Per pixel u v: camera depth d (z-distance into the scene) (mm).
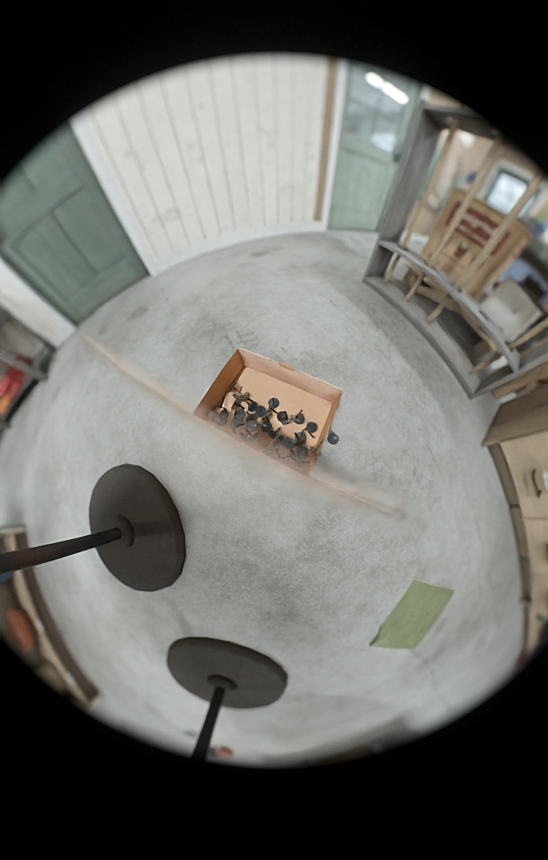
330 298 716
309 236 1098
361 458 465
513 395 523
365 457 466
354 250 994
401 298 691
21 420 538
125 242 620
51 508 360
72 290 605
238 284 777
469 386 502
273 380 557
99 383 592
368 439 484
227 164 438
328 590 328
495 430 412
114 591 277
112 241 557
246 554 378
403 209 362
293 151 426
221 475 458
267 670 181
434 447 462
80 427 513
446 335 606
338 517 410
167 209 569
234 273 829
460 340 653
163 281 878
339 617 285
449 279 432
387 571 333
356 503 421
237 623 284
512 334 392
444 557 316
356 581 332
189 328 666
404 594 289
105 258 619
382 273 756
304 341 616
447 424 487
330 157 477
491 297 425
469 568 270
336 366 575
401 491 422
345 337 623
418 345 619
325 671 182
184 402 540
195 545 383
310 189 751
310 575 351
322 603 311
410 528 377
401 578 316
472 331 698
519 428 281
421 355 599
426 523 375
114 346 673
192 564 359
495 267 289
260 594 330
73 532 341
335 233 1174
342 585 331
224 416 501
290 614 300
